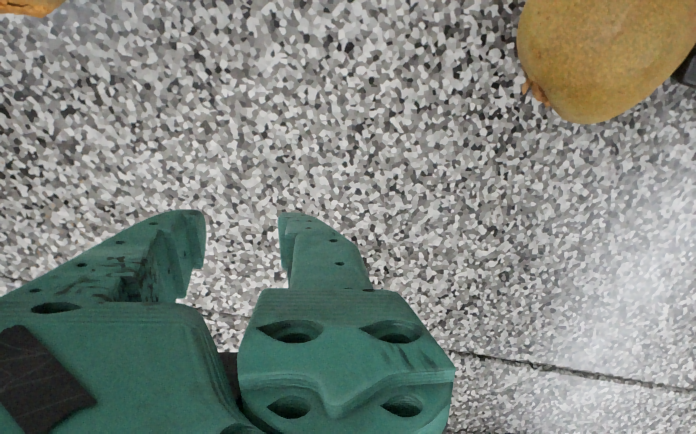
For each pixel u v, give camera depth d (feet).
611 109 0.611
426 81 0.680
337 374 0.173
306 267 0.324
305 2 0.619
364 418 0.168
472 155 0.741
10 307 0.194
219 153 0.712
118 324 0.184
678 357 1.001
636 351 0.983
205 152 0.709
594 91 0.585
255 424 0.169
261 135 0.702
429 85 0.683
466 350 0.949
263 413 0.166
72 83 0.649
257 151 0.714
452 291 0.872
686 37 0.558
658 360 1.001
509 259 0.845
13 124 0.670
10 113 0.663
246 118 0.688
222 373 0.177
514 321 0.919
